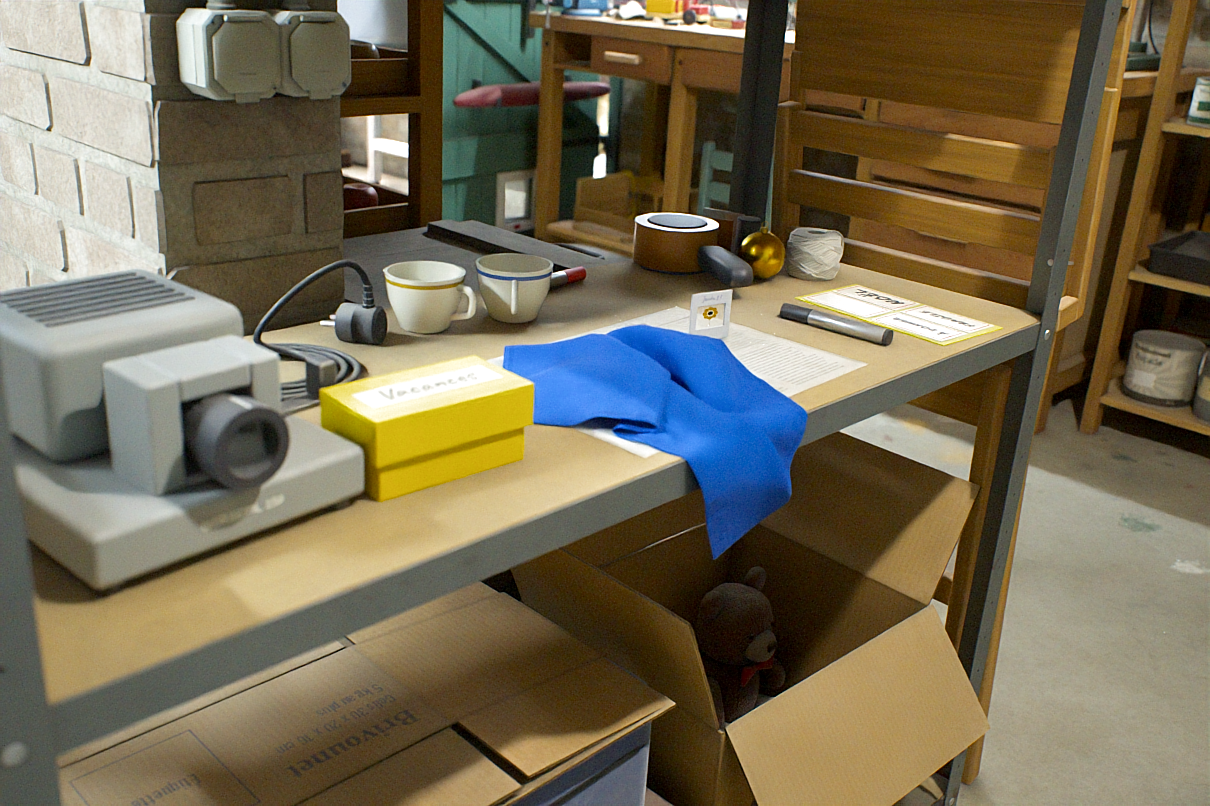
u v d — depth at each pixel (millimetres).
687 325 1206
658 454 891
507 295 1156
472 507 789
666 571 1583
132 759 973
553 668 1146
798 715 1239
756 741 1194
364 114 1735
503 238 1719
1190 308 3227
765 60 1522
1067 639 2060
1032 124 2774
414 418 781
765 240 1367
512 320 1175
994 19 1348
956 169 1385
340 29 1040
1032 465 2788
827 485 1574
